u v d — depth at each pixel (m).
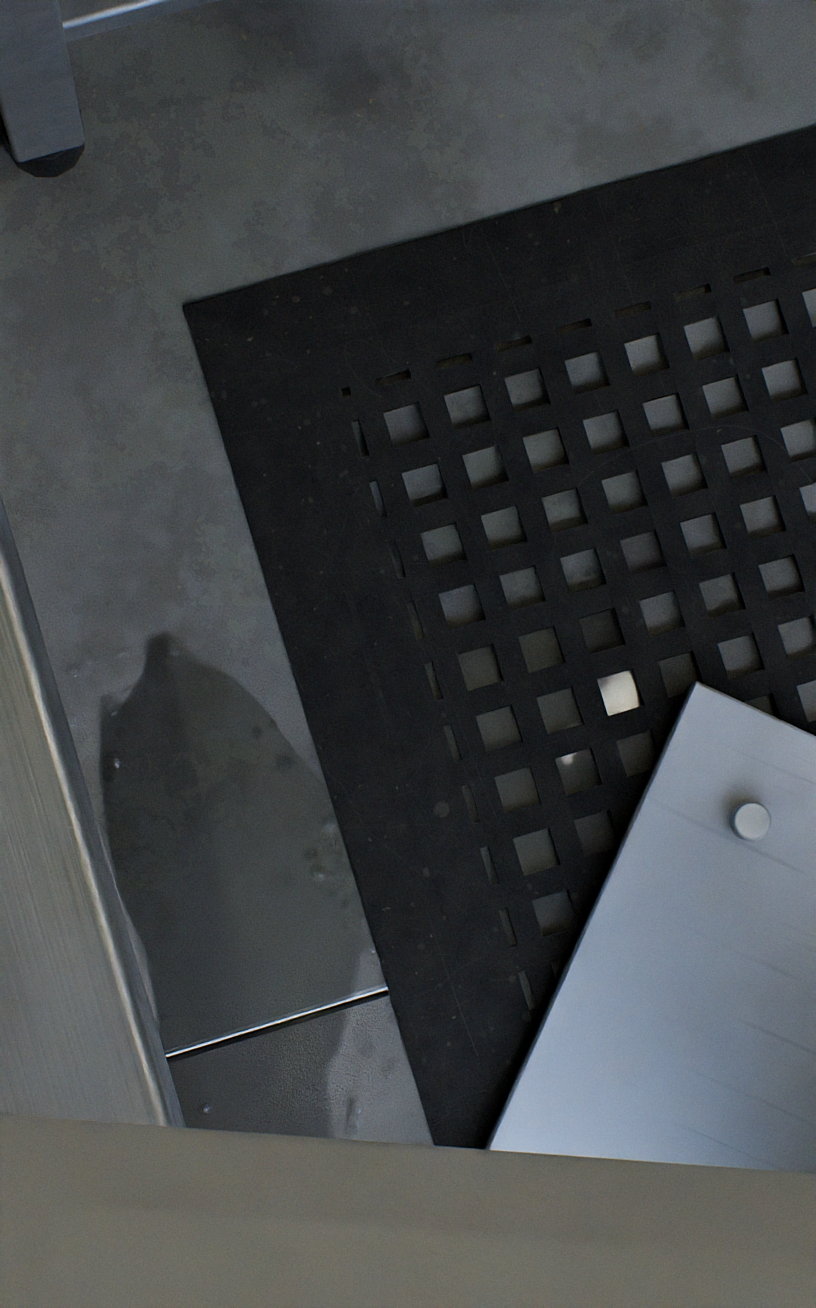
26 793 0.394
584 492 1.315
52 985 0.392
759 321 1.334
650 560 1.319
